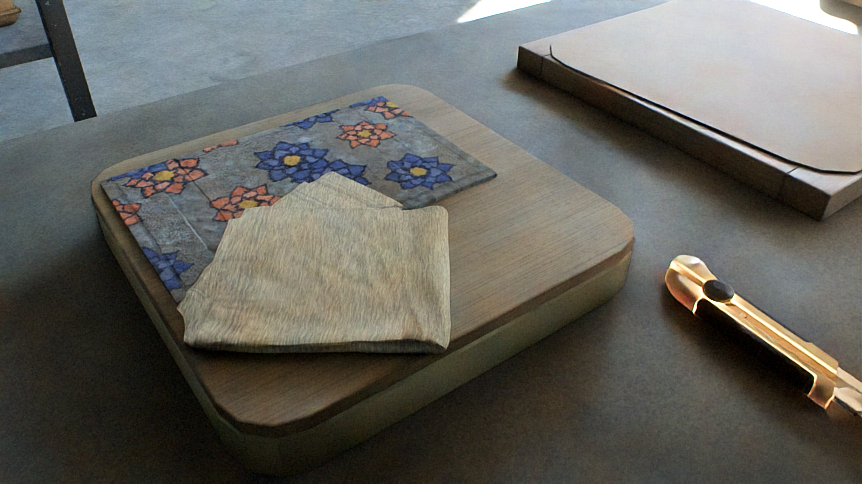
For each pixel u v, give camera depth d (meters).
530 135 0.753
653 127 0.751
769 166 0.654
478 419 0.451
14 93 1.306
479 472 0.419
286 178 0.575
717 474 0.420
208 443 0.432
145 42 1.512
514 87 0.849
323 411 0.392
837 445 0.437
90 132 0.745
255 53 1.470
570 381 0.477
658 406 0.461
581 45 0.874
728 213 0.641
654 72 0.812
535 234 0.525
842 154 0.667
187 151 0.615
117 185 0.563
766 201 0.658
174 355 0.472
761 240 0.609
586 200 0.563
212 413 0.419
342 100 0.699
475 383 0.475
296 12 1.672
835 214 0.643
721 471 0.421
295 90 0.834
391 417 0.438
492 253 0.506
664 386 0.475
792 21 0.962
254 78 0.859
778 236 0.614
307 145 0.618
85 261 0.572
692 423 0.450
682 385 0.476
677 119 0.725
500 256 0.503
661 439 0.440
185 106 0.797
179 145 0.623
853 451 0.434
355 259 0.484
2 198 0.643
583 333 0.514
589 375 0.482
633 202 0.653
